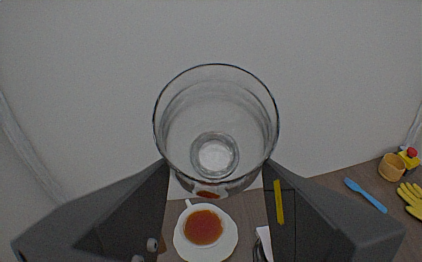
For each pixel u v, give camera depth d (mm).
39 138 336
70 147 359
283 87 330
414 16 241
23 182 320
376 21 258
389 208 338
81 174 406
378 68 317
